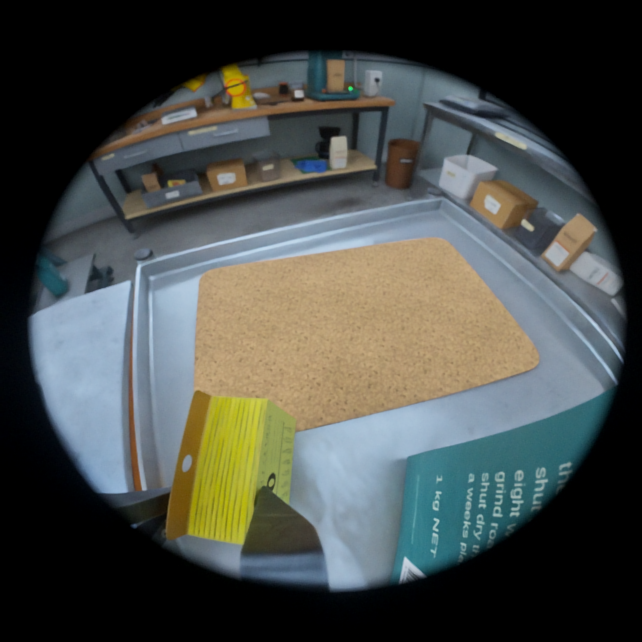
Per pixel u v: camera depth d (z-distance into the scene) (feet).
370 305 0.968
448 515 0.332
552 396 0.757
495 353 0.842
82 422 0.845
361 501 0.603
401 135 7.804
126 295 1.237
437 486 0.404
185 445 0.340
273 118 4.922
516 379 0.798
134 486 0.776
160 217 6.418
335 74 4.637
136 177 6.042
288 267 1.094
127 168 5.750
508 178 5.638
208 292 1.008
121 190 6.126
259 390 0.768
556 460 0.189
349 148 7.644
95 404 0.893
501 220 4.581
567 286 3.773
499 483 0.254
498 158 5.631
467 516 0.283
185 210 6.584
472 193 5.304
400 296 0.995
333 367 0.814
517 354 0.838
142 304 0.932
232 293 1.004
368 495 0.612
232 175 5.694
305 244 1.212
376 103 5.194
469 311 0.951
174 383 0.792
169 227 6.106
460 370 0.806
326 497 0.610
